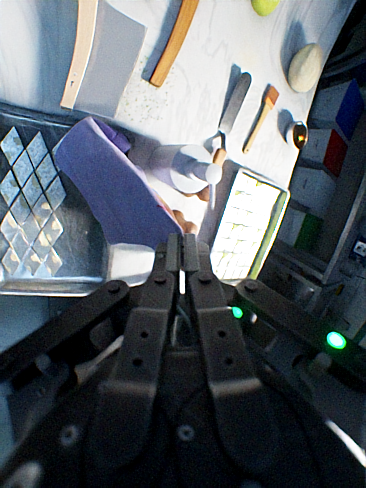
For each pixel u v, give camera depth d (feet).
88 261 1.334
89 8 0.715
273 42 1.253
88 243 1.284
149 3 0.857
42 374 0.174
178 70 1.077
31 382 0.166
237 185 1.587
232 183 1.578
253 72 1.294
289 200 5.514
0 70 0.726
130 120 1.103
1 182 0.884
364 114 4.673
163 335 0.186
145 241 0.519
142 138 1.185
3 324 3.754
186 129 1.284
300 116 1.702
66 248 1.225
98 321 0.228
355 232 3.931
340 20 1.458
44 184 0.996
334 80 5.319
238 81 1.233
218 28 1.050
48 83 0.814
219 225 1.680
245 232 1.851
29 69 0.761
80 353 0.216
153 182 1.341
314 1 1.278
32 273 1.147
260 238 1.996
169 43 0.944
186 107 1.215
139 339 0.182
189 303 0.295
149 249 1.538
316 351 0.177
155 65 1.007
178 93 1.150
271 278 6.742
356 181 4.898
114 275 1.486
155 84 1.034
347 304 4.896
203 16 0.986
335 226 5.494
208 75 1.170
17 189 0.928
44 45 0.753
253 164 1.668
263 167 1.735
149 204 0.450
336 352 0.167
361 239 4.056
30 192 0.972
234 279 2.076
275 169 1.817
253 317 0.265
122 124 1.093
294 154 1.866
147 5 0.856
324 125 4.595
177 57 1.034
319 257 5.918
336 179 5.444
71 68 0.769
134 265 1.533
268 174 1.799
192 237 0.382
